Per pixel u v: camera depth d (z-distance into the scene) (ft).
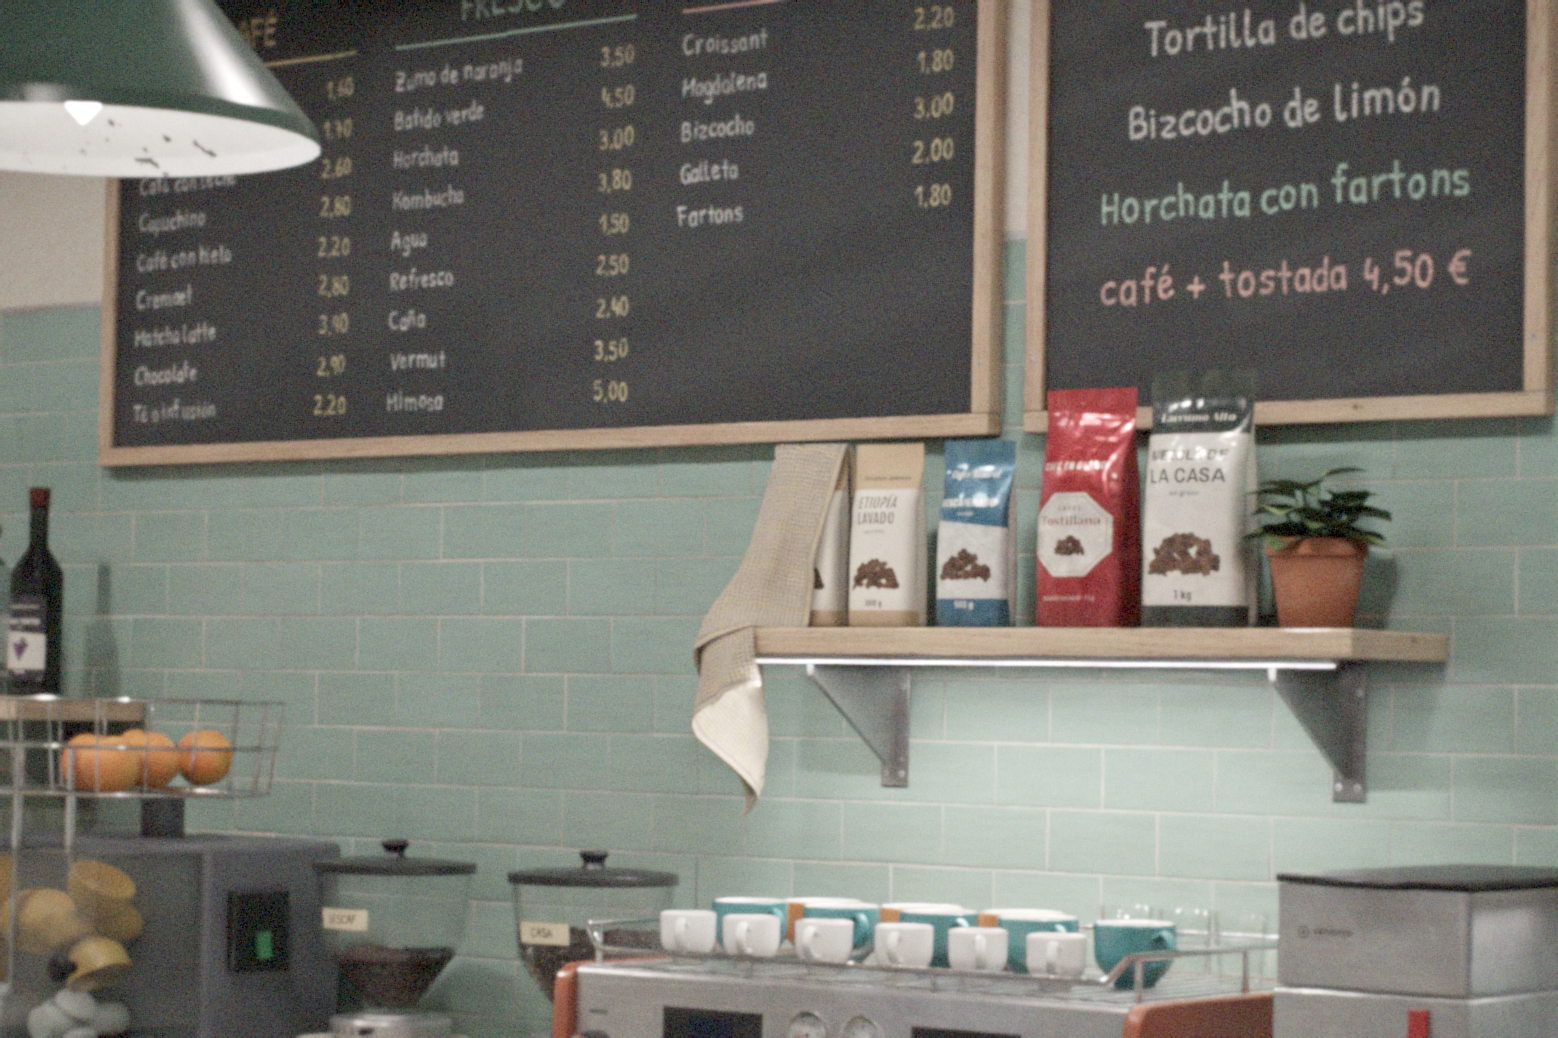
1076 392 13.857
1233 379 13.458
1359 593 13.494
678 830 15.360
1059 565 13.730
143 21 7.087
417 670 16.296
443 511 16.252
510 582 15.992
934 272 14.642
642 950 13.256
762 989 12.920
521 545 15.964
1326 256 13.579
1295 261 13.656
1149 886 13.970
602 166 15.716
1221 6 13.905
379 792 16.396
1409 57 13.413
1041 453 14.365
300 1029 15.814
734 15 15.323
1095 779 14.140
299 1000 15.812
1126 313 14.090
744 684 14.197
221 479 17.102
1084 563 13.655
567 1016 13.402
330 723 16.601
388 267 16.443
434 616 16.255
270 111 7.143
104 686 17.508
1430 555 13.328
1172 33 14.030
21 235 18.031
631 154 15.622
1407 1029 11.476
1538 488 13.084
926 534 14.300
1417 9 13.403
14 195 18.078
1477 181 13.222
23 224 18.027
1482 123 13.222
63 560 17.728
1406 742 13.347
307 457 16.645
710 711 14.497
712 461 15.352
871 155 14.859
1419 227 13.353
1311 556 13.015
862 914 13.360
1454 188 13.276
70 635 17.671
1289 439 13.704
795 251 15.067
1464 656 13.225
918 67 14.741
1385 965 11.533
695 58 15.438
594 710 15.669
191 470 17.226
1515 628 13.111
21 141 7.756
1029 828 14.311
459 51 16.251
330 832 16.566
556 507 15.855
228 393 17.015
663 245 15.490
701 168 15.388
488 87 16.135
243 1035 15.546
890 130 14.809
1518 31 13.154
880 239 14.811
